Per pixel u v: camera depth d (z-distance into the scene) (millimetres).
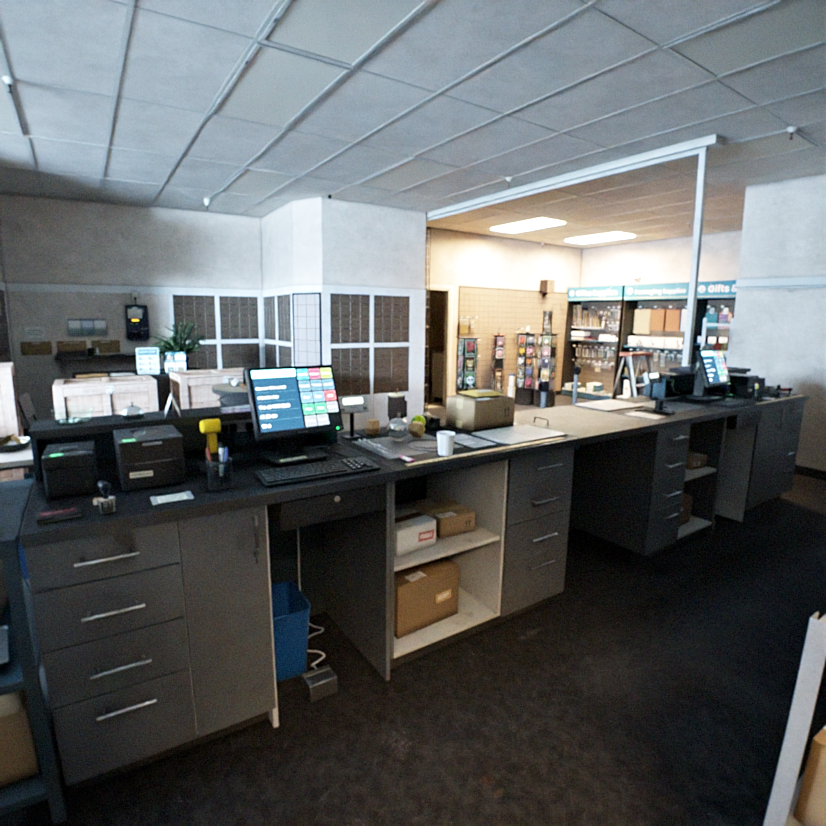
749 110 3386
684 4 2255
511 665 2242
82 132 3971
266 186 5751
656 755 1747
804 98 3142
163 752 1703
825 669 2172
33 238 6105
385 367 7128
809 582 2945
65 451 1607
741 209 6376
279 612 2326
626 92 3215
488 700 2027
